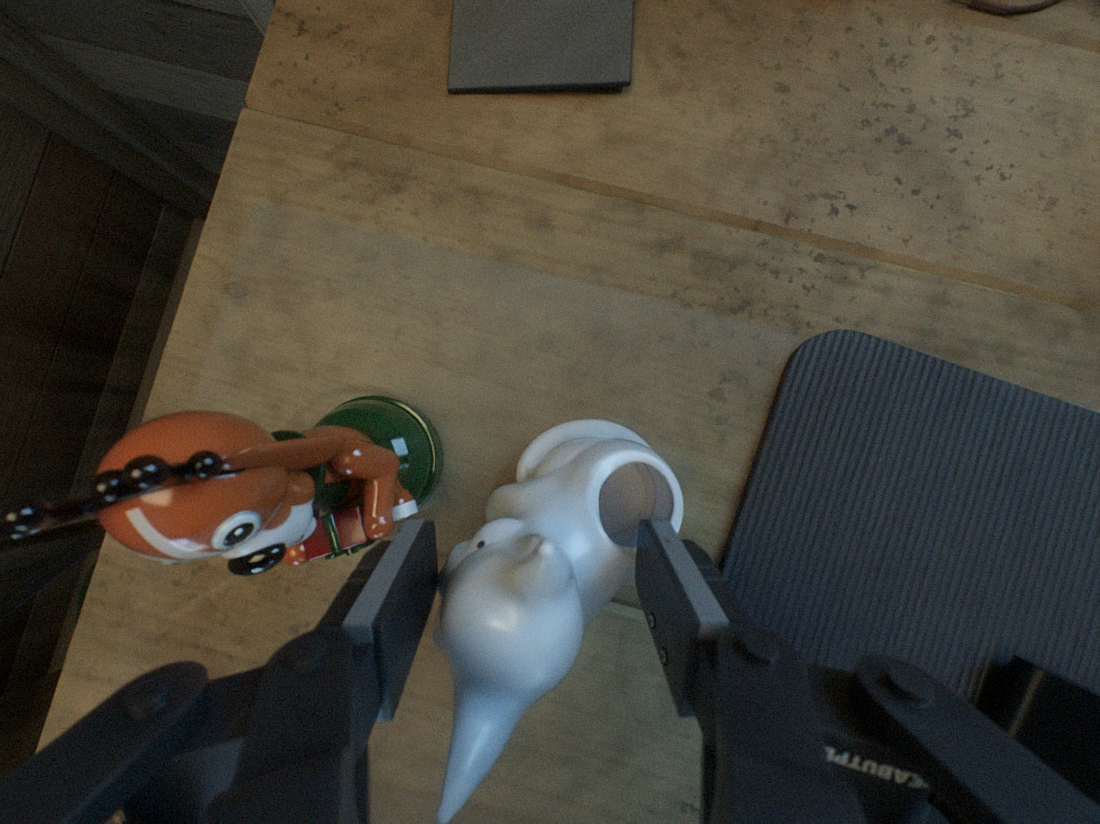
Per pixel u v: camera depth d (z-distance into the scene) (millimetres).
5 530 61
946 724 53
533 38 175
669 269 174
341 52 183
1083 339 170
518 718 85
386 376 173
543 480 126
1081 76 177
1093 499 161
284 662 61
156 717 53
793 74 179
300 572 169
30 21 606
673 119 178
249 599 168
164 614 168
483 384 172
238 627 168
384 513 122
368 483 122
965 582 160
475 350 173
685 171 177
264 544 88
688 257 174
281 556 90
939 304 171
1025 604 159
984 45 178
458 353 173
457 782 73
